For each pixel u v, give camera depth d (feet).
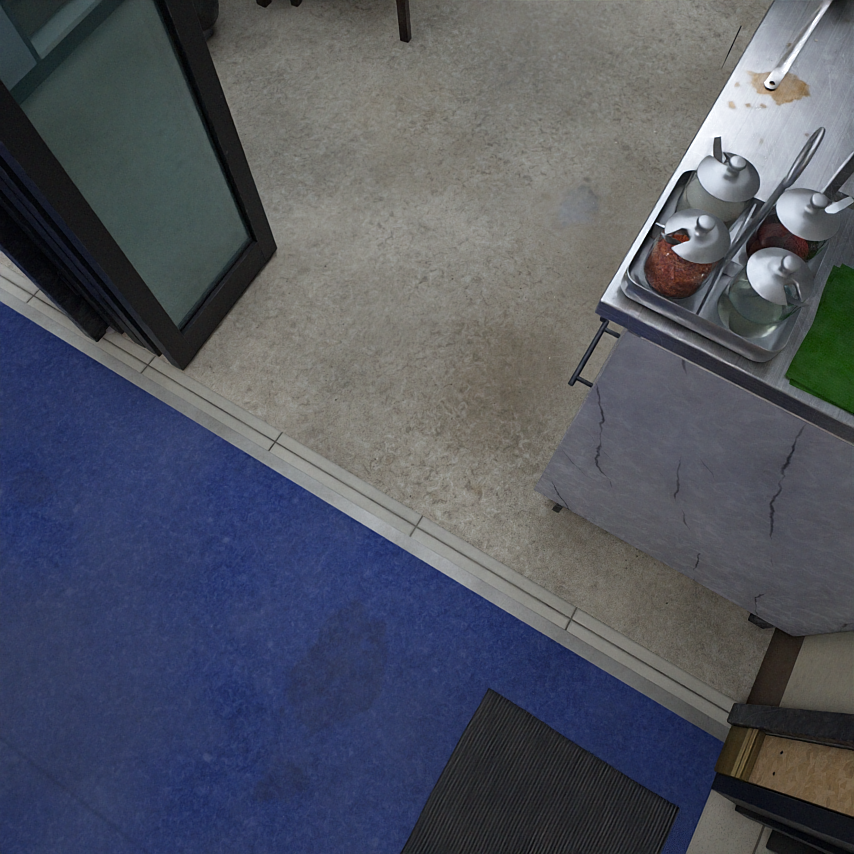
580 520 4.979
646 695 4.522
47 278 4.694
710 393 2.570
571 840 4.192
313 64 6.708
